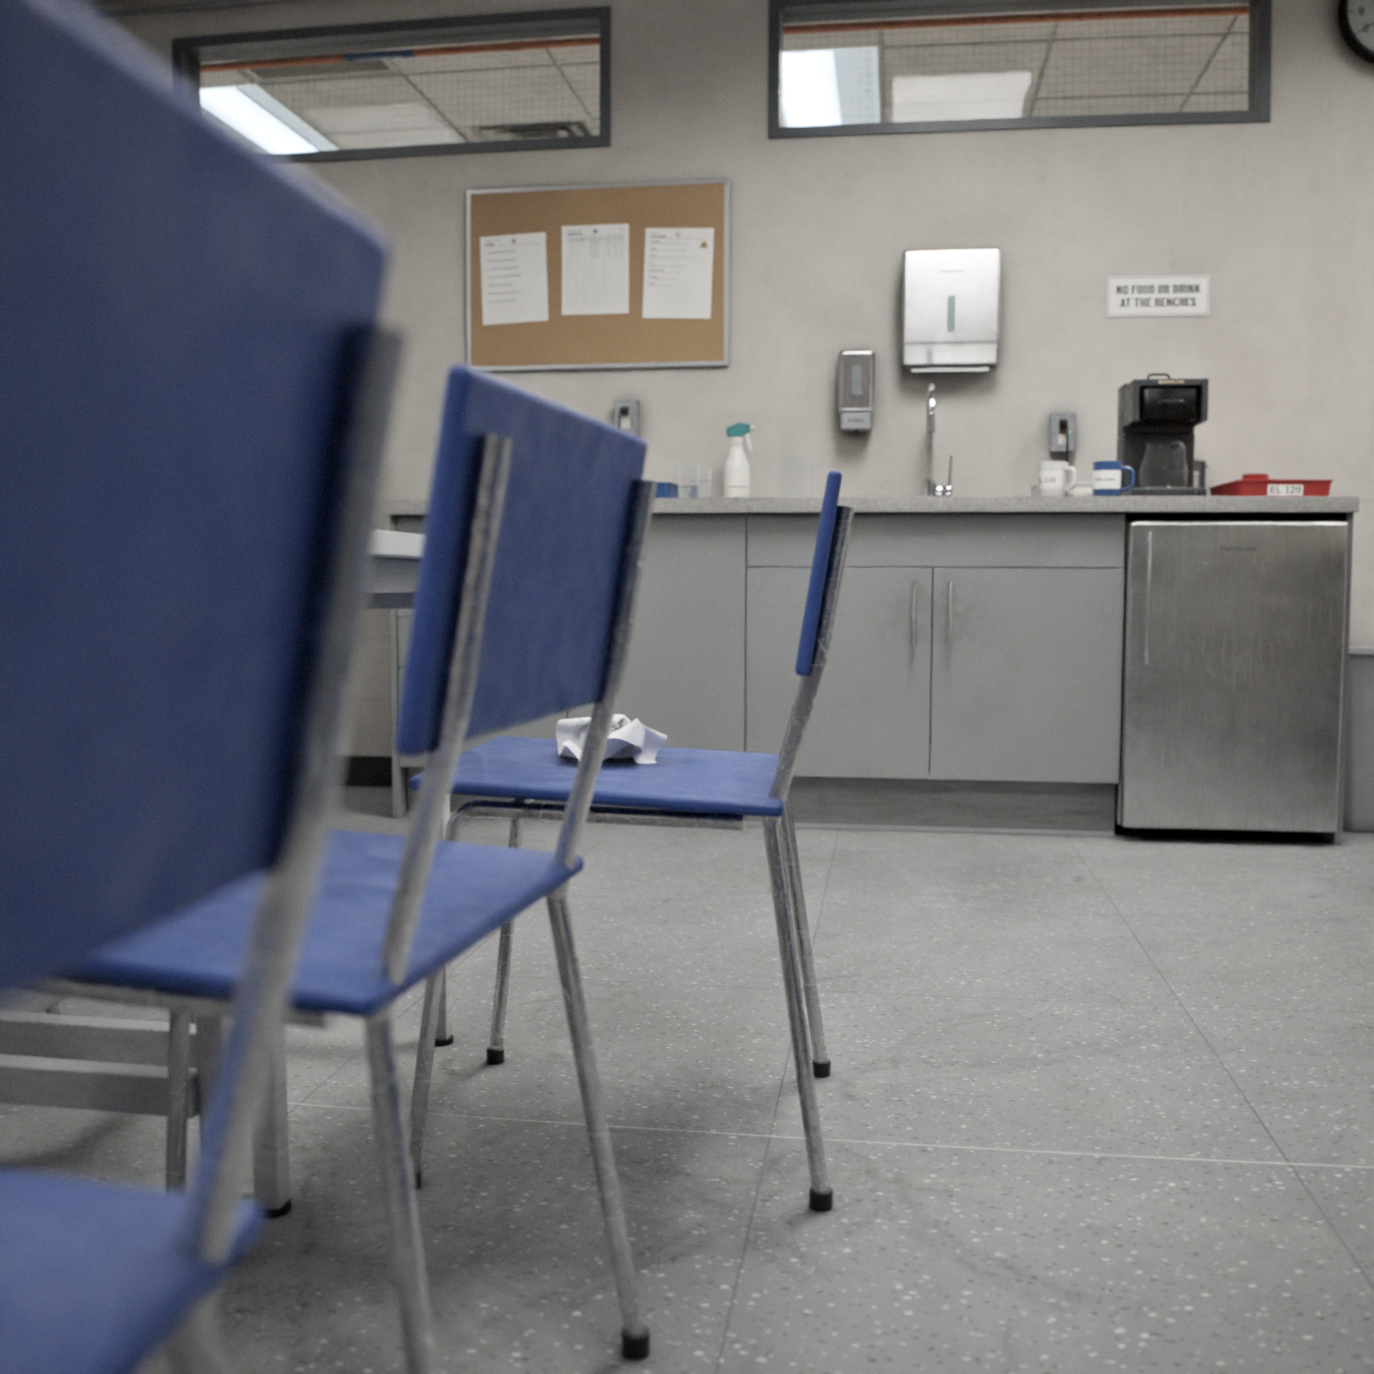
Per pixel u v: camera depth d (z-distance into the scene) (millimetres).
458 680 773
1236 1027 2073
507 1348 1194
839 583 1456
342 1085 1829
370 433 435
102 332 298
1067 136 4063
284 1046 1450
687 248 4242
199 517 359
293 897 450
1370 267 3958
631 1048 1986
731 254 4241
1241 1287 1294
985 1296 1284
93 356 297
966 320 4020
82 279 287
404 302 4411
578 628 1020
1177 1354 1180
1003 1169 1570
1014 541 3607
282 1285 1298
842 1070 1897
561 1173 1559
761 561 3713
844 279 4194
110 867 343
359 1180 1535
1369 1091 1801
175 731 366
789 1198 1496
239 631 395
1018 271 4113
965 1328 1227
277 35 4407
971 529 3622
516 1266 1342
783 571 3706
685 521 3737
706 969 2398
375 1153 1609
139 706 344
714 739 3767
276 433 397
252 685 411
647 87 4243
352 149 4395
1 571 277
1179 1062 1921
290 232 383
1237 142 3990
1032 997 2233
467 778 1496
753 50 4186
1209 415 4059
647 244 4260
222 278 348
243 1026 453
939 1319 1243
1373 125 3928
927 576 3648
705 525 3729
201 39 4447
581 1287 1302
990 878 3145
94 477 306
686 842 3581
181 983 791
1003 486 4166
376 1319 1239
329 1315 1245
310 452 424
